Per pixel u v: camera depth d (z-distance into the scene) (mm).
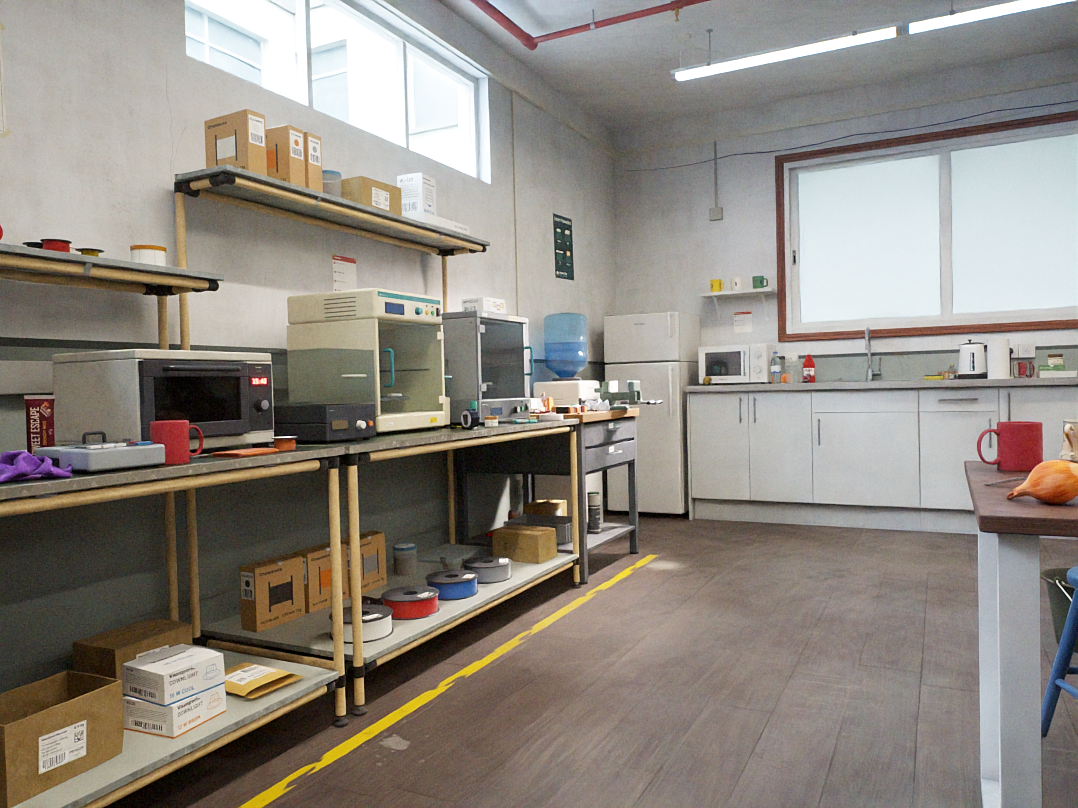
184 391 2277
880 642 2775
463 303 3424
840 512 4958
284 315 3028
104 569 2367
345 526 3323
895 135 5204
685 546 4479
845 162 5396
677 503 5340
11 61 2146
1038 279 4891
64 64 2276
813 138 5437
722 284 5588
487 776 1891
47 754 1556
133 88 2470
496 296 4475
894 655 2642
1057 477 1154
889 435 4754
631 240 6062
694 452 5305
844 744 2009
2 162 2122
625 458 4169
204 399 2240
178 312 2607
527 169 4829
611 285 6041
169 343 2575
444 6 4035
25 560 2164
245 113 2523
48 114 2233
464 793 1814
